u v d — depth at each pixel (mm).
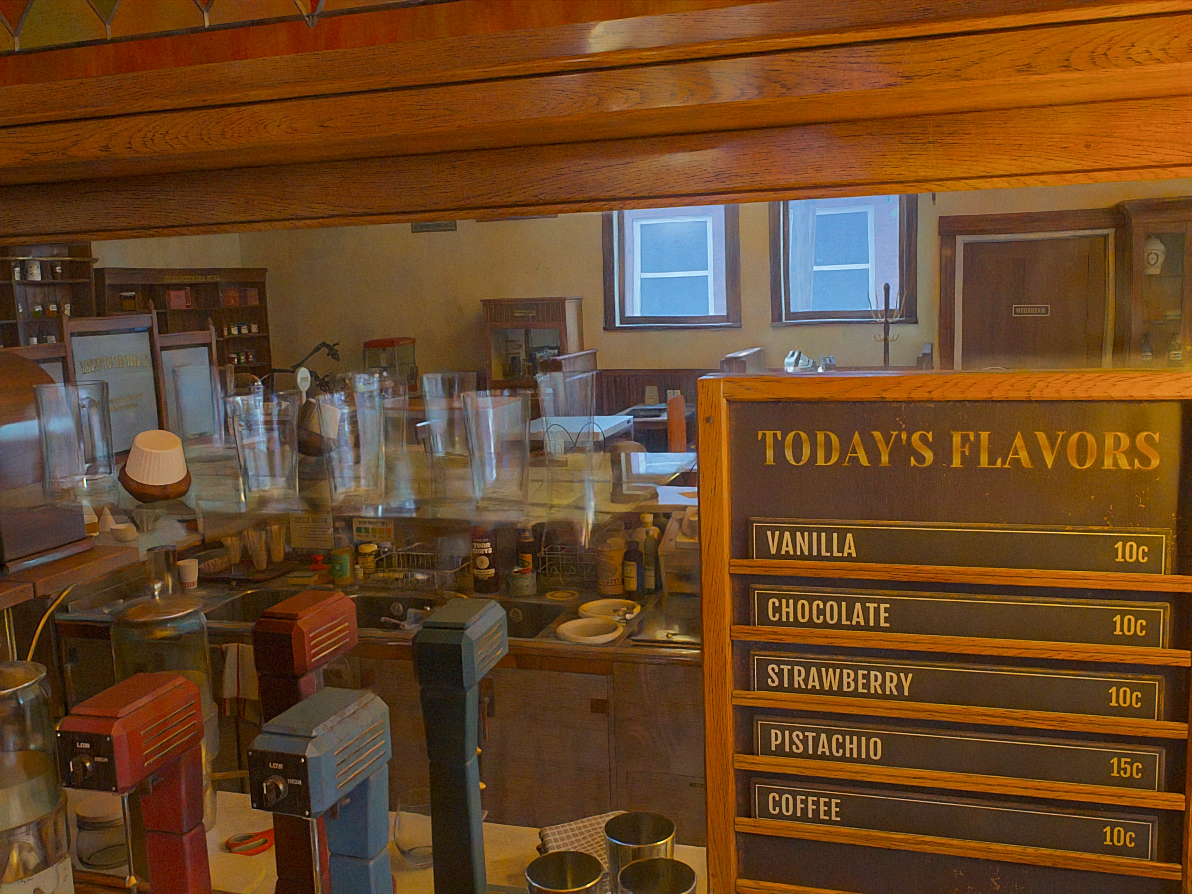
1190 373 1023
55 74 1381
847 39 937
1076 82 924
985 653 1113
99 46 1356
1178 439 1048
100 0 1346
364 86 1071
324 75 1094
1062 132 1042
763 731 1203
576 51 1017
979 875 1167
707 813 1227
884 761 1169
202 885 1337
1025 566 1097
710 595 1187
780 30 962
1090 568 1079
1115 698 1091
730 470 1180
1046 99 1012
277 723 1144
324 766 1119
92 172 1299
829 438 1144
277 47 1286
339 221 1280
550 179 1195
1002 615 1111
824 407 1141
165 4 1321
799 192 1124
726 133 1133
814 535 1154
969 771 1144
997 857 1141
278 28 1282
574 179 1188
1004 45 908
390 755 1239
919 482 1124
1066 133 1042
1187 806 1079
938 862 1178
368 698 1214
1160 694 1078
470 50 1046
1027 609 1103
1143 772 1094
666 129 1116
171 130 1150
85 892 1543
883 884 1200
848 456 1141
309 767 1109
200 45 1315
